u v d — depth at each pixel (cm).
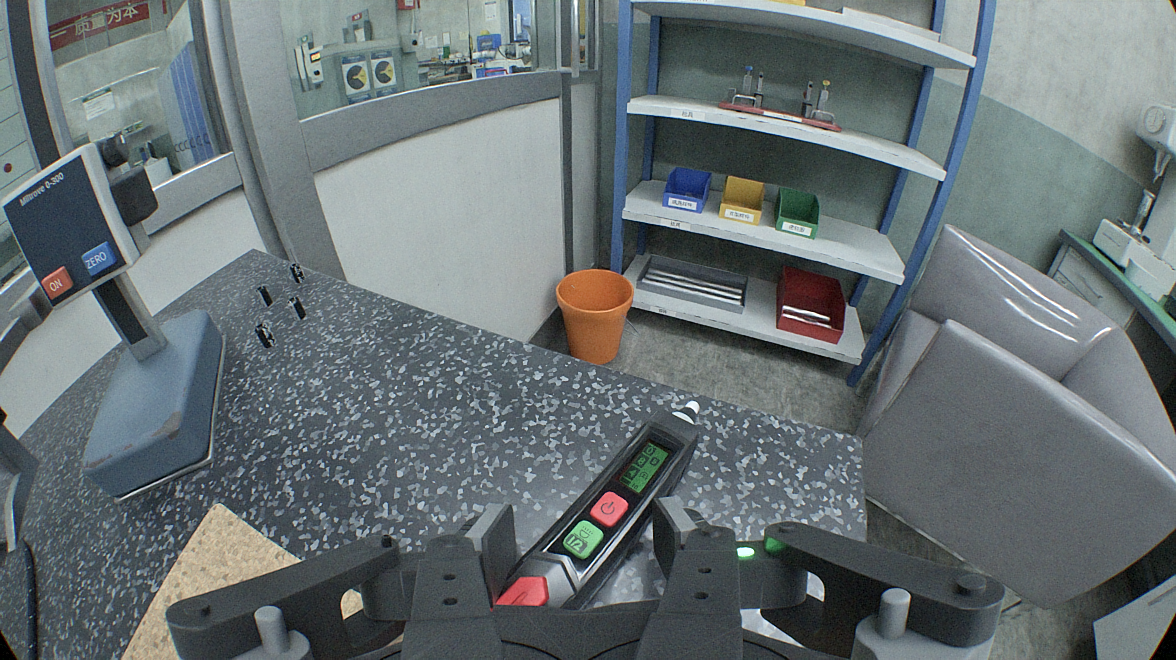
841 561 5.5
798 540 6.9
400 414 18.3
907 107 95.5
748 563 7.3
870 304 142.9
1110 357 36.9
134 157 262.1
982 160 89.2
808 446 16.5
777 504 14.2
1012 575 36.1
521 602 9.0
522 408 18.9
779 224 115.4
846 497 14.0
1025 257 94.9
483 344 22.7
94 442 9.7
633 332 152.7
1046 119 65.6
